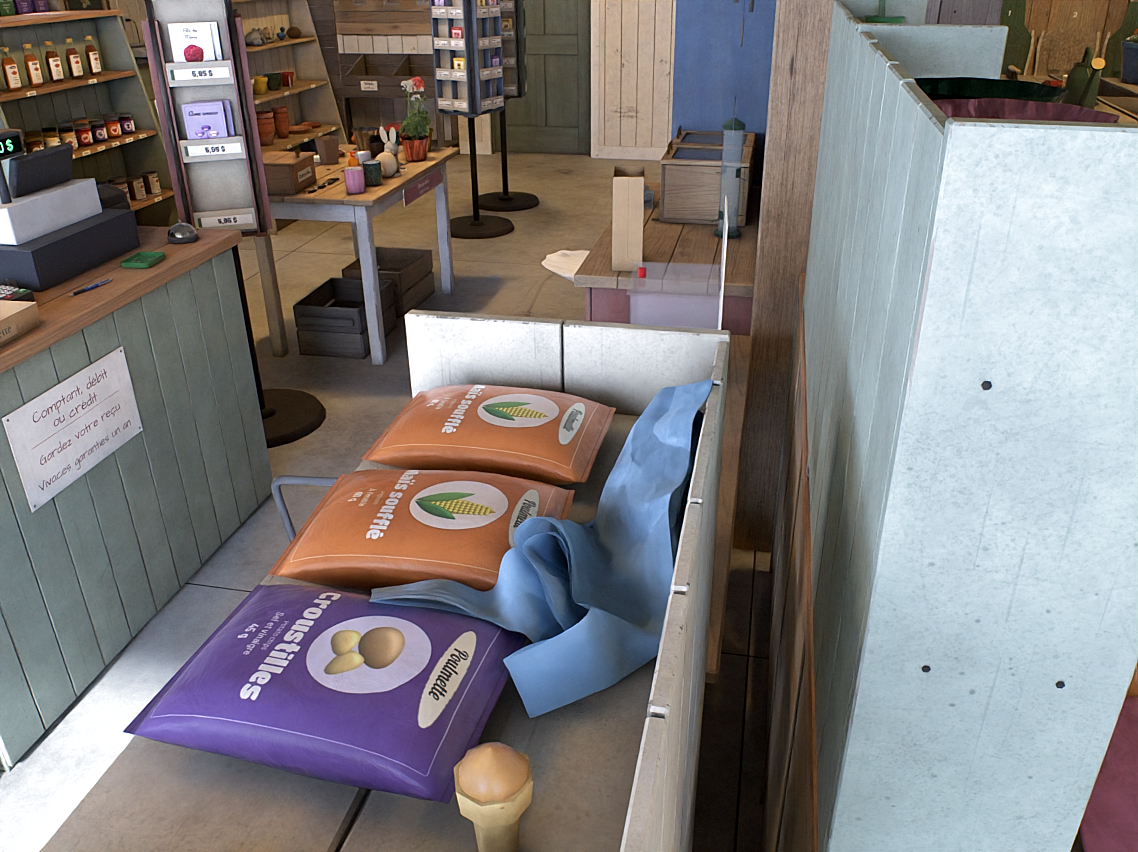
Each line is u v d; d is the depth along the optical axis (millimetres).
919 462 589
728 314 2753
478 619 656
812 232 1959
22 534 2081
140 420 2452
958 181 509
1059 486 577
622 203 2711
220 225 3200
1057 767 674
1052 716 655
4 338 1986
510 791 490
